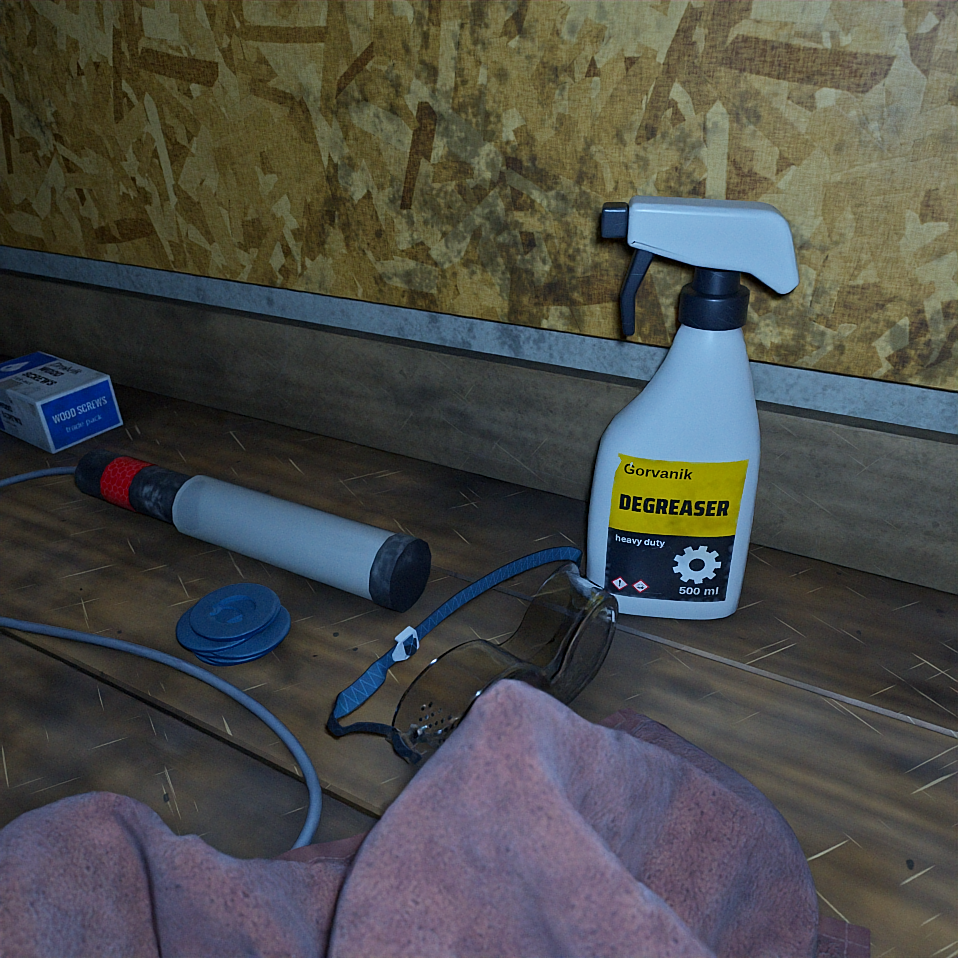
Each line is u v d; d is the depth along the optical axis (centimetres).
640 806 26.9
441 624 49.3
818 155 43.4
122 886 26.7
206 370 76.0
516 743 22.5
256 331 70.3
